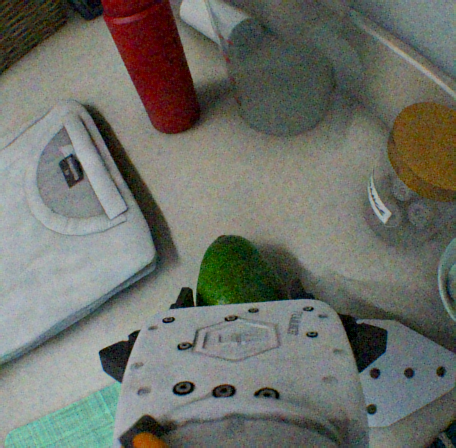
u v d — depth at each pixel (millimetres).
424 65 270
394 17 276
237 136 381
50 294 306
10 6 419
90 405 291
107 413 287
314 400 115
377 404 263
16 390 303
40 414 293
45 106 440
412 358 273
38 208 338
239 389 123
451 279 291
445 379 261
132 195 341
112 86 434
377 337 187
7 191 358
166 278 332
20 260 321
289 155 365
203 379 131
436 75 265
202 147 380
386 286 305
